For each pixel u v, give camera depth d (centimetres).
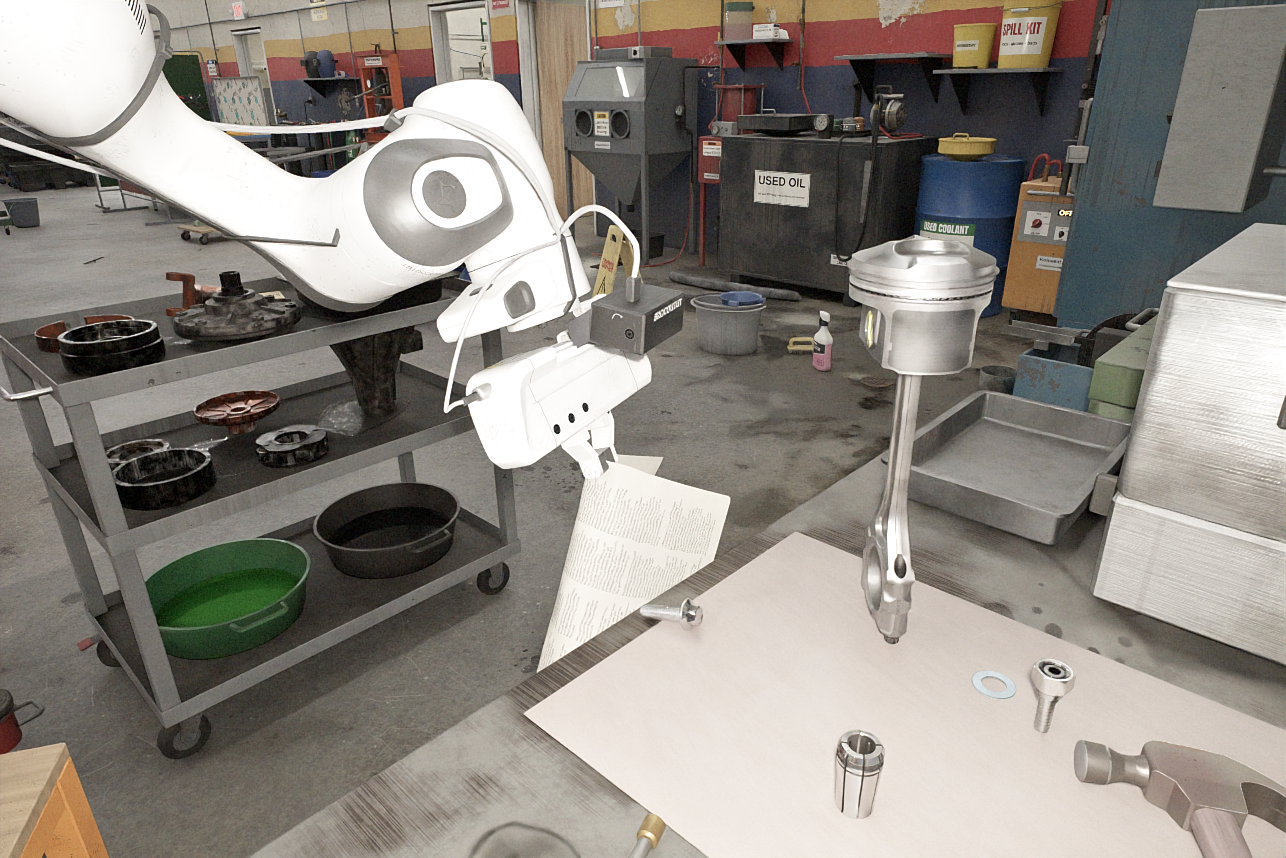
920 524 79.8
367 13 906.9
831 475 290.3
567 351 63.9
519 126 60.5
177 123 52.7
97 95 43.2
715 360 412.3
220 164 55.4
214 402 200.0
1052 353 242.9
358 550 201.4
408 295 185.7
